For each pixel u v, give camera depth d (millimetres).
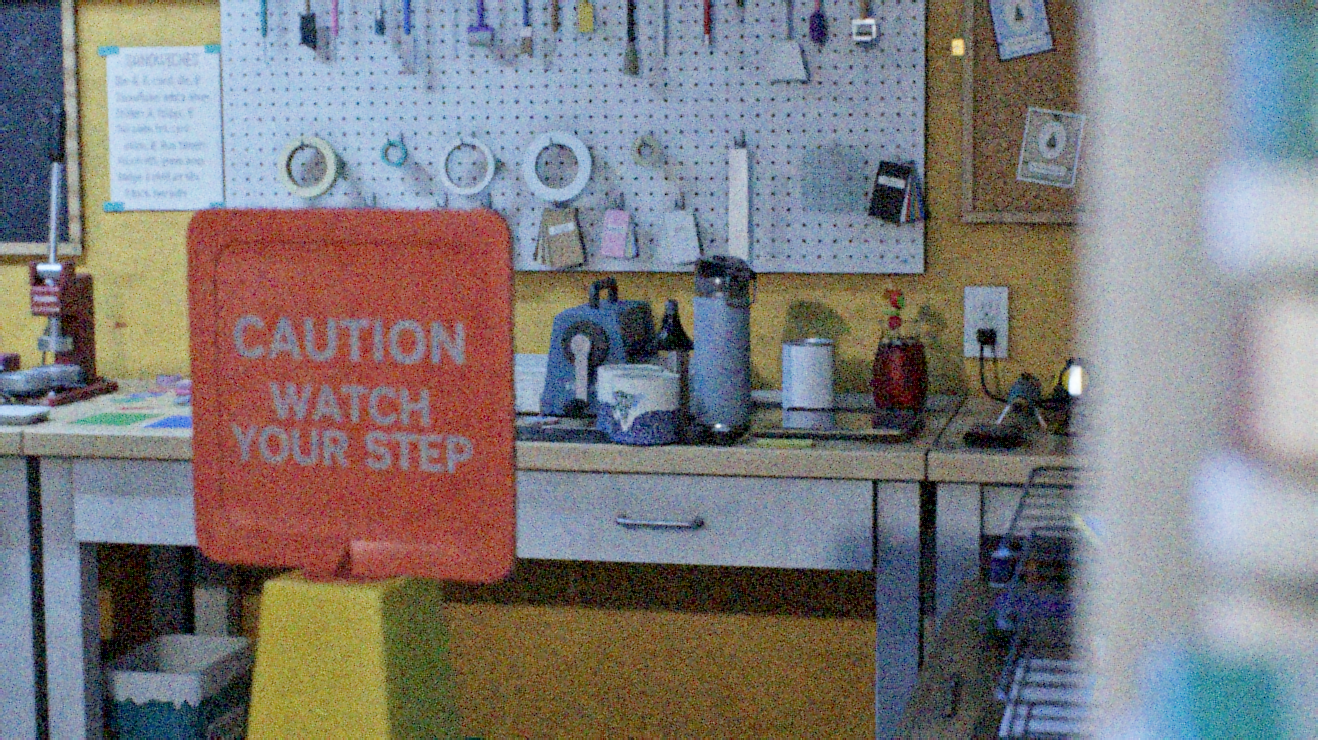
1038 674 2515
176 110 3993
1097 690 382
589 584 3917
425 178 3880
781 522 3179
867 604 3810
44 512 3456
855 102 3701
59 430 3410
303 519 1626
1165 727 276
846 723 3840
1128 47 370
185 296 4031
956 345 3731
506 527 1563
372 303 1588
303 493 1624
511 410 1553
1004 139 3666
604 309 3506
